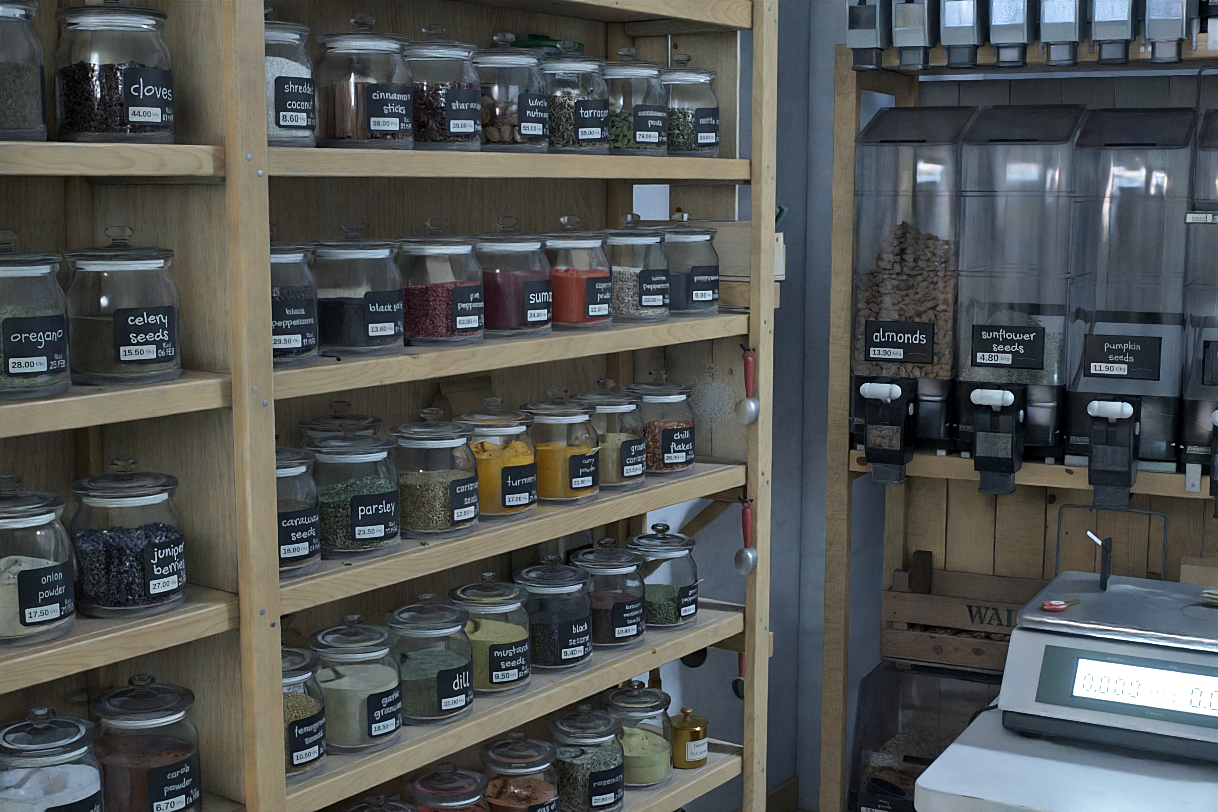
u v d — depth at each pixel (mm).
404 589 2521
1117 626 1696
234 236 1783
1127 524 3336
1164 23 2645
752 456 2741
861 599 3666
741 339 2785
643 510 2508
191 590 1896
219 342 1847
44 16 1918
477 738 2224
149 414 1727
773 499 3501
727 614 2781
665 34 2792
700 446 2861
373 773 2059
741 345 2679
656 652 2572
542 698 2337
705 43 2758
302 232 2285
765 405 2737
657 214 3052
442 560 2134
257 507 1830
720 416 2828
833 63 3430
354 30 2334
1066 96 3282
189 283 1867
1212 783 1603
